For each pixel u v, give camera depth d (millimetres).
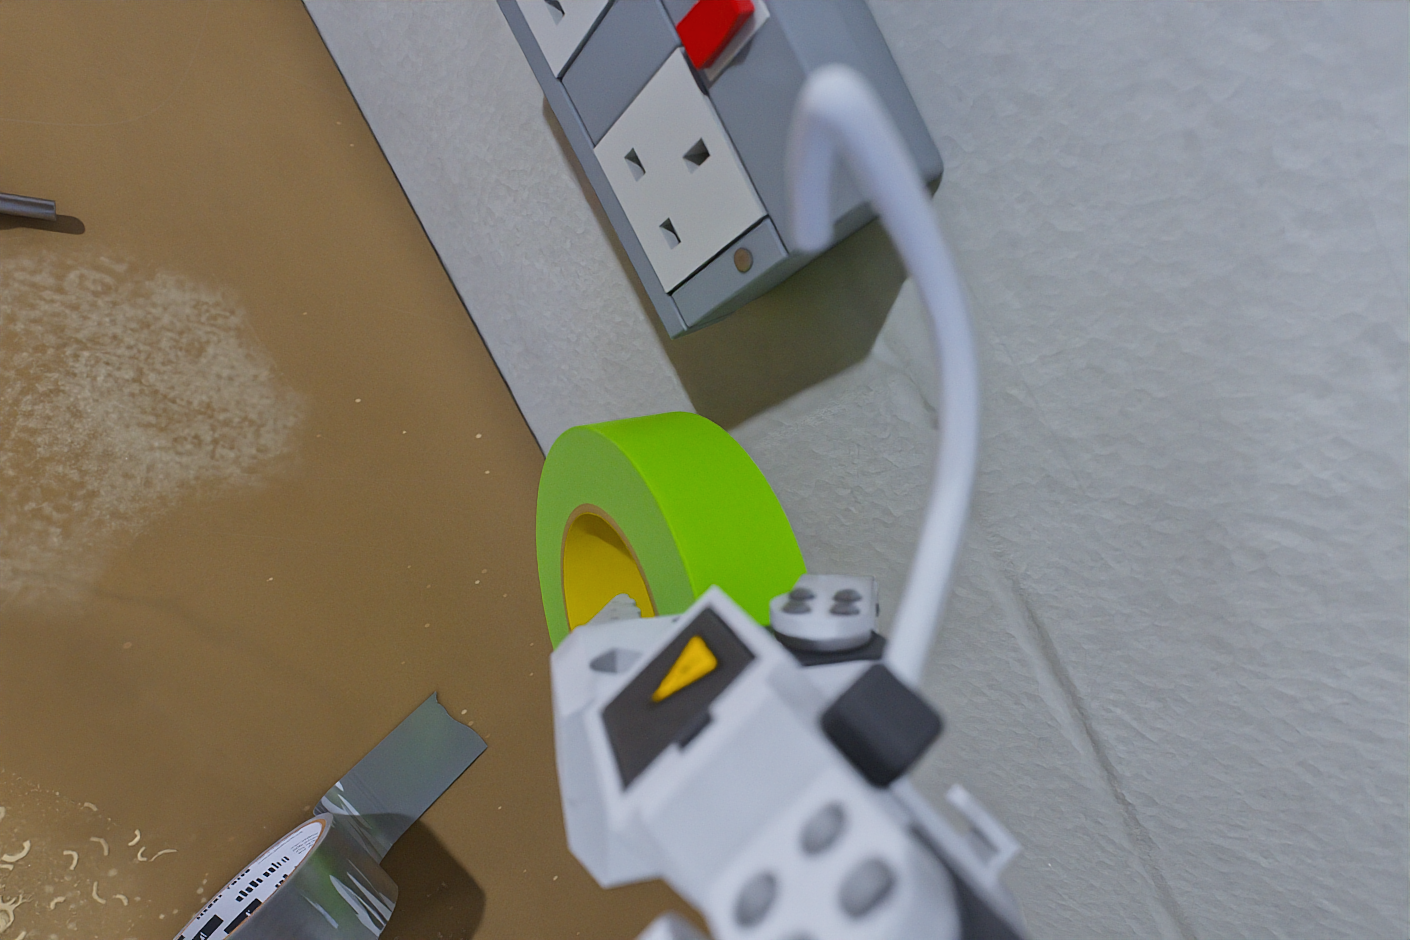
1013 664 271
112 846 279
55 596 287
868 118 75
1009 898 117
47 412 299
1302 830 226
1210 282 188
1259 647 214
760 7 187
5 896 260
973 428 99
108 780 283
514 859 358
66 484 297
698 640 121
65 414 302
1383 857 214
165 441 319
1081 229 203
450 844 344
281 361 353
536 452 417
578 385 376
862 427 274
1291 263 177
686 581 207
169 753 295
